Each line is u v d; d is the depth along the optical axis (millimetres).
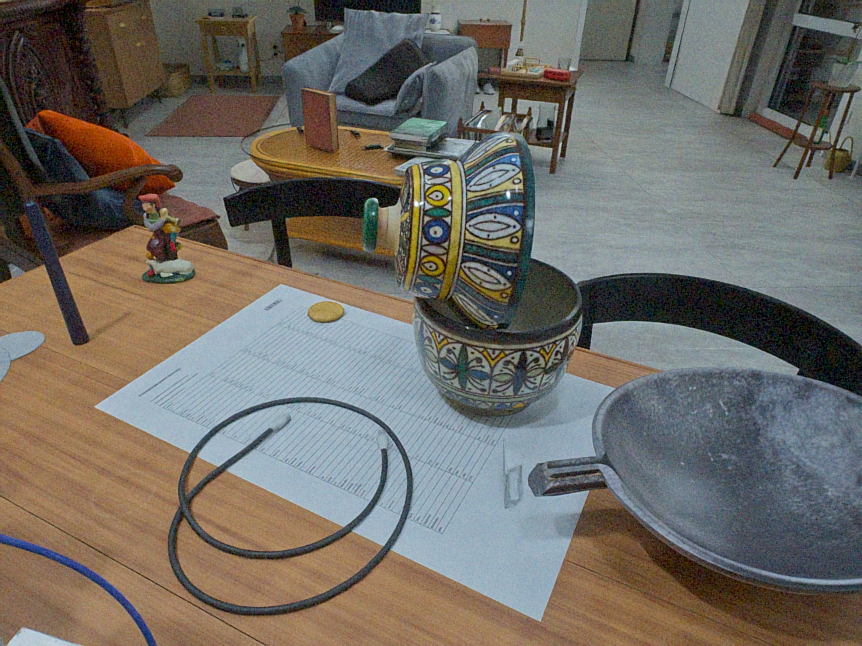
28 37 2778
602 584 531
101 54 4022
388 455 656
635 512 484
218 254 1054
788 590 440
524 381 637
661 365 2069
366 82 3424
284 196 1359
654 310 1042
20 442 658
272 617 497
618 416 602
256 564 539
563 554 555
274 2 5402
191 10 5388
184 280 967
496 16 5601
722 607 515
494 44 5404
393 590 521
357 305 921
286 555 542
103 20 3912
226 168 3673
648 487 574
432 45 3754
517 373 626
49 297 917
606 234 2988
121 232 1120
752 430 643
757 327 980
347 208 1403
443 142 2372
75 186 1585
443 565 542
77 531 563
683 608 515
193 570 532
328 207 1402
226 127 4427
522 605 512
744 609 514
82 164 1780
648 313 1045
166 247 956
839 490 583
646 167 3902
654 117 5036
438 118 3273
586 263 2712
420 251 569
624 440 594
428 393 746
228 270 1005
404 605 509
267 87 5627
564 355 646
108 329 848
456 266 577
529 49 5784
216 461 642
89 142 1721
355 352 816
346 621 496
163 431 678
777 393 647
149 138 4158
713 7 5255
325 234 2554
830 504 576
